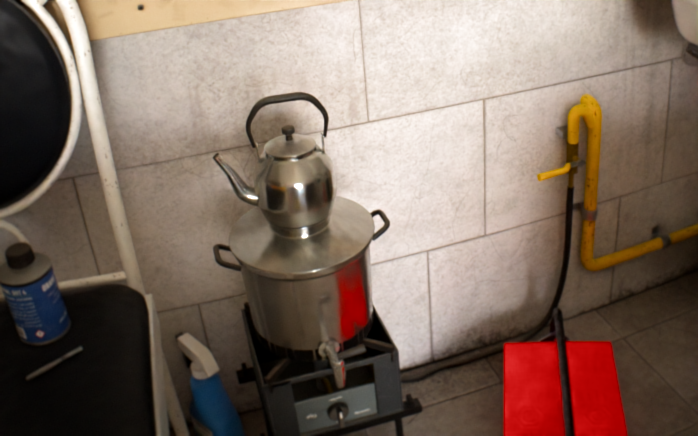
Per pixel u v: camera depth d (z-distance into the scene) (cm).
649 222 154.2
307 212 97.1
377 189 127.7
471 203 135.6
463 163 132.3
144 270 117.1
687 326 147.0
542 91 133.7
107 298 92.0
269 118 117.0
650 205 152.7
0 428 68.0
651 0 136.6
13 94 85.4
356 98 121.2
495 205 137.7
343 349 101.9
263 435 103.0
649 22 137.9
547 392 120.1
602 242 150.8
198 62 110.4
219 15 103.2
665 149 149.3
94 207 111.1
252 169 118.6
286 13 113.0
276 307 97.9
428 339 142.2
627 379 134.2
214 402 115.5
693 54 142.3
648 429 120.8
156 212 115.0
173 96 110.5
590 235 142.4
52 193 108.0
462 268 139.5
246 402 132.1
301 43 115.2
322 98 119.1
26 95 86.2
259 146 117.9
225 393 118.1
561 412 114.1
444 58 124.7
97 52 104.6
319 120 120.1
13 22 83.1
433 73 124.8
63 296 92.3
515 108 132.7
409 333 140.1
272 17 112.4
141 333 86.4
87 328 85.7
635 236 154.0
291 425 102.3
